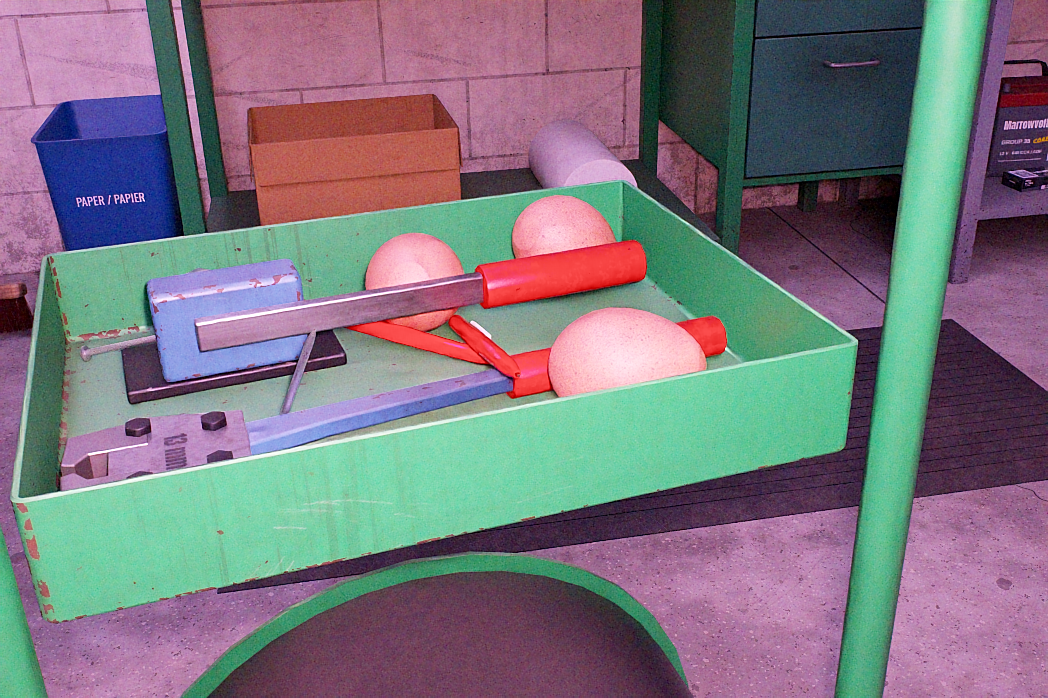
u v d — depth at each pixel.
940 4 0.436
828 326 0.538
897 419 0.513
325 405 0.554
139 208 2.338
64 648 1.491
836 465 1.835
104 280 0.663
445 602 0.704
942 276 0.484
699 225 2.417
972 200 2.446
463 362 0.632
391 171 2.278
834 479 1.794
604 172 2.310
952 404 2.007
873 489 0.535
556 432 0.481
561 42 2.736
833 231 2.860
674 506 1.739
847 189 2.995
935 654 1.443
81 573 0.433
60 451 0.551
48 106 2.569
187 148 2.041
